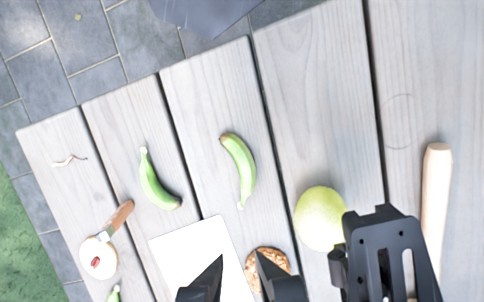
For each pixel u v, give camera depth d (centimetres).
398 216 16.9
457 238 39.4
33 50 124.3
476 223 38.3
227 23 35.0
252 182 39.8
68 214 50.1
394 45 33.6
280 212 42.9
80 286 164.2
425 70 33.8
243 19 105.9
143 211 47.1
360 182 39.3
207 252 47.2
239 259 46.8
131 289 53.1
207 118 40.3
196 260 48.1
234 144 38.6
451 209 38.3
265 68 36.9
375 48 34.2
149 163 42.9
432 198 35.5
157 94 40.5
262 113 38.8
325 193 35.9
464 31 32.0
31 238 158.9
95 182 47.0
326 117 37.4
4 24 122.9
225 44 36.9
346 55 34.8
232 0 34.2
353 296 17.4
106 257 50.0
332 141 38.3
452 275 41.2
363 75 35.1
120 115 42.5
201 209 45.3
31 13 119.3
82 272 53.9
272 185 41.8
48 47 122.7
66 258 159.5
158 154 43.4
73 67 123.5
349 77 35.5
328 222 34.3
